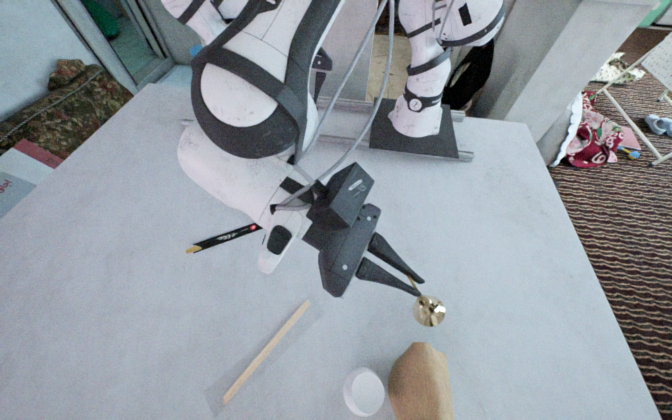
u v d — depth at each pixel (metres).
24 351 0.505
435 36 0.646
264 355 0.506
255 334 0.533
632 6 1.176
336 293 0.298
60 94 1.502
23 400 0.462
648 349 1.264
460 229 0.695
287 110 0.197
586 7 1.203
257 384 0.484
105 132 0.888
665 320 1.346
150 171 0.788
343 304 0.573
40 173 1.308
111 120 0.926
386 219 0.707
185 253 0.634
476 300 0.585
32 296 0.566
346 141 0.849
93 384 0.478
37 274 0.595
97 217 0.688
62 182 0.755
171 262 0.620
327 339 0.531
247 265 0.620
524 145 0.903
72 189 0.741
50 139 1.434
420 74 0.713
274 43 0.194
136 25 2.250
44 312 0.548
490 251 0.658
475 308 0.575
